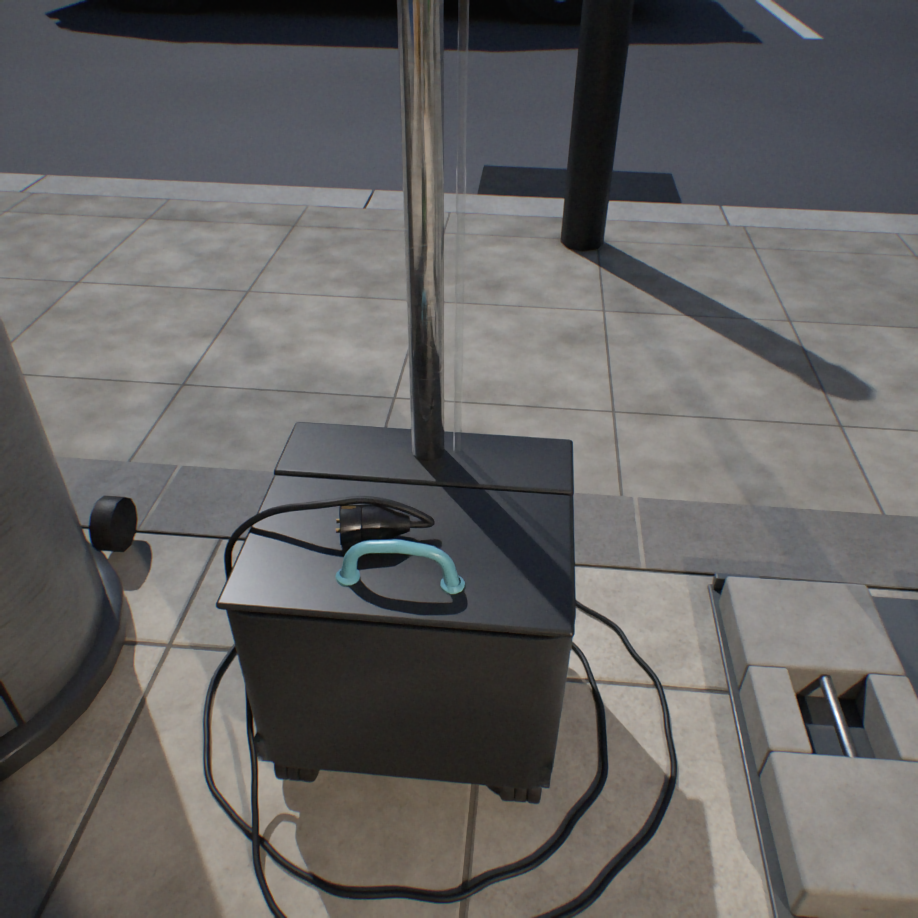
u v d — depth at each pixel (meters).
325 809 0.841
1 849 0.804
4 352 0.775
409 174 0.636
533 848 0.812
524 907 0.766
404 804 0.847
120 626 0.988
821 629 0.963
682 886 0.784
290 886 0.779
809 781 0.805
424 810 0.842
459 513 0.750
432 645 0.659
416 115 0.605
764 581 1.024
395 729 0.740
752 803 0.845
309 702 0.726
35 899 0.766
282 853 0.804
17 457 0.784
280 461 0.808
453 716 0.718
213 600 1.071
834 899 0.726
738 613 0.982
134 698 0.947
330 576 0.683
